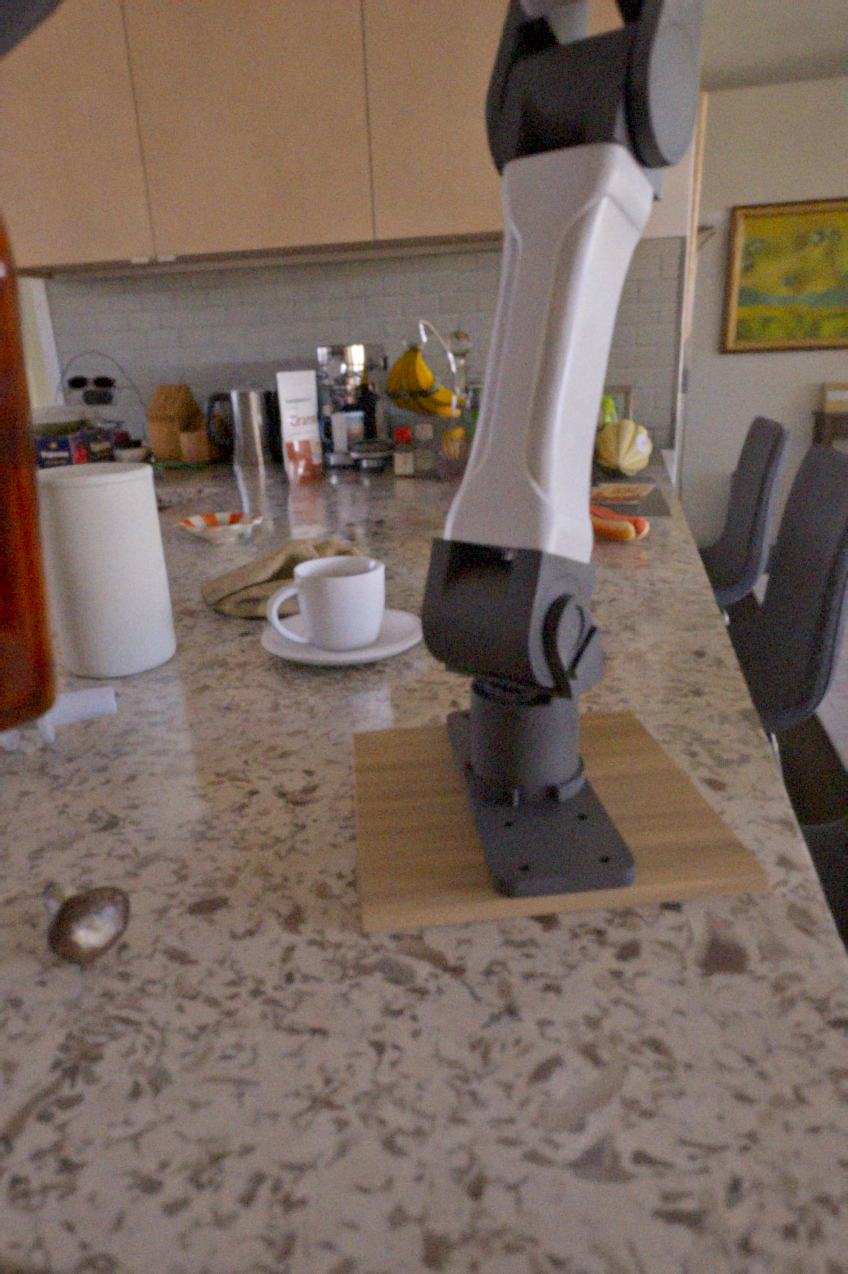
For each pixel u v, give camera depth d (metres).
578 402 0.408
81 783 0.536
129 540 0.690
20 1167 0.278
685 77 0.396
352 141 1.804
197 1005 0.345
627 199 0.397
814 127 4.186
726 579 1.838
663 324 2.074
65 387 2.502
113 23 1.835
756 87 4.186
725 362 4.633
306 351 2.300
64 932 0.358
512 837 0.419
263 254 2.179
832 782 2.268
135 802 0.510
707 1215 0.253
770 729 1.196
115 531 0.680
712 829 0.436
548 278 0.394
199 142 1.877
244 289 2.282
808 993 0.338
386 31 1.720
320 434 2.062
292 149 1.837
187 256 2.157
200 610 0.908
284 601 0.880
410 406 2.103
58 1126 0.292
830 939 0.368
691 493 4.906
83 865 0.447
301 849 0.453
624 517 1.136
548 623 0.397
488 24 1.675
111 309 2.390
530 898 0.387
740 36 3.495
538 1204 0.259
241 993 0.351
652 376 2.118
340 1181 0.269
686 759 0.535
